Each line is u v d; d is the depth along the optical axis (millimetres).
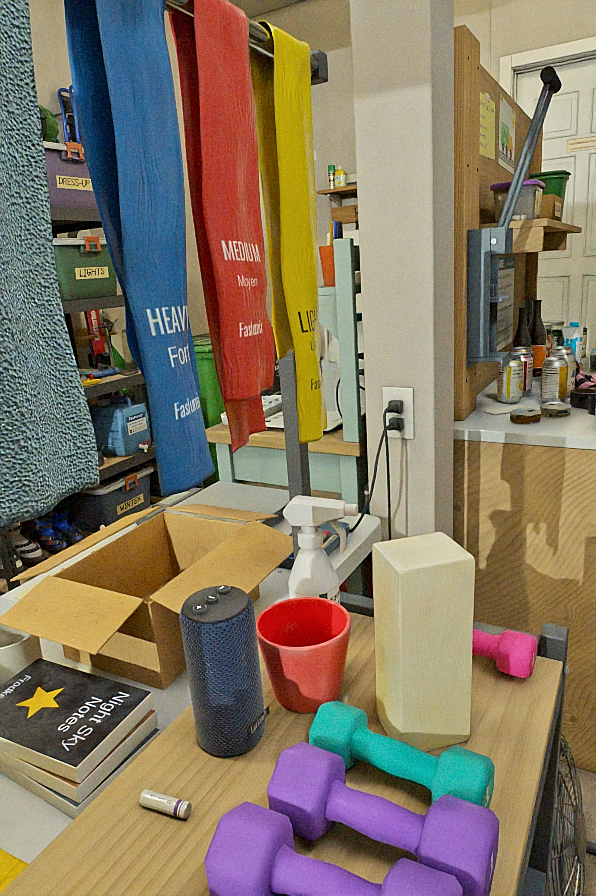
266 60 627
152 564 1100
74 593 838
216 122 519
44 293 381
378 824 479
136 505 3088
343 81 4118
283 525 1364
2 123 348
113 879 495
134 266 453
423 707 585
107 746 674
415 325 1241
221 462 1638
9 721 708
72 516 3038
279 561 926
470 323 1454
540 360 1967
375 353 1302
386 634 591
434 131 1132
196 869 499
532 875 819
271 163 656
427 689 581
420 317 1231
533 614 1487
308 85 652
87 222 2979
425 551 573
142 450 3035
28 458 364
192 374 518
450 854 435
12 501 362
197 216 561
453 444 1465
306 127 649
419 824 470
